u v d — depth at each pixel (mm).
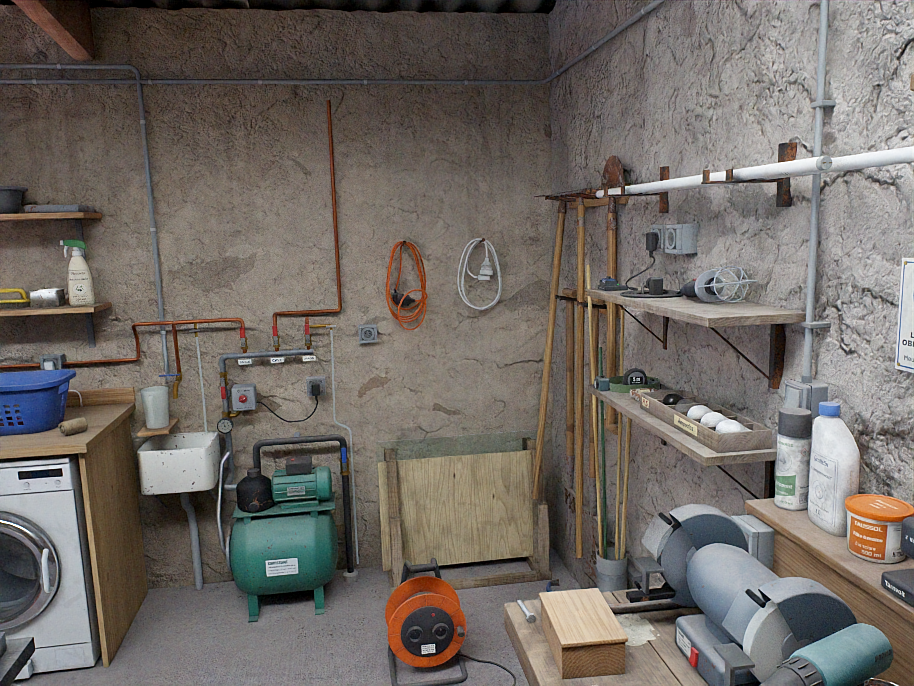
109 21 3043
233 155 3207
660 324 2334
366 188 3315
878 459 1411
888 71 1328
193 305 3271
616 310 2655
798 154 1616
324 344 3396
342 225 3323
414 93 3282
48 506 2685
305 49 3190
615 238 2601
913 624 1094
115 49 3061
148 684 2710
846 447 1334
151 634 3050
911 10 1262
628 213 2539
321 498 3195
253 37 3144
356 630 3034
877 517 1228
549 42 3338
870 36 1367
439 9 3341
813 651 870
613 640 1227
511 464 3432
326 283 3351
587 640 1225
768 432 1650
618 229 2630
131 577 3170
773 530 1452
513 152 3402
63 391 2889
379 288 3396
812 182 1504
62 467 2668
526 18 3316
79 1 2902
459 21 3272
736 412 1926
